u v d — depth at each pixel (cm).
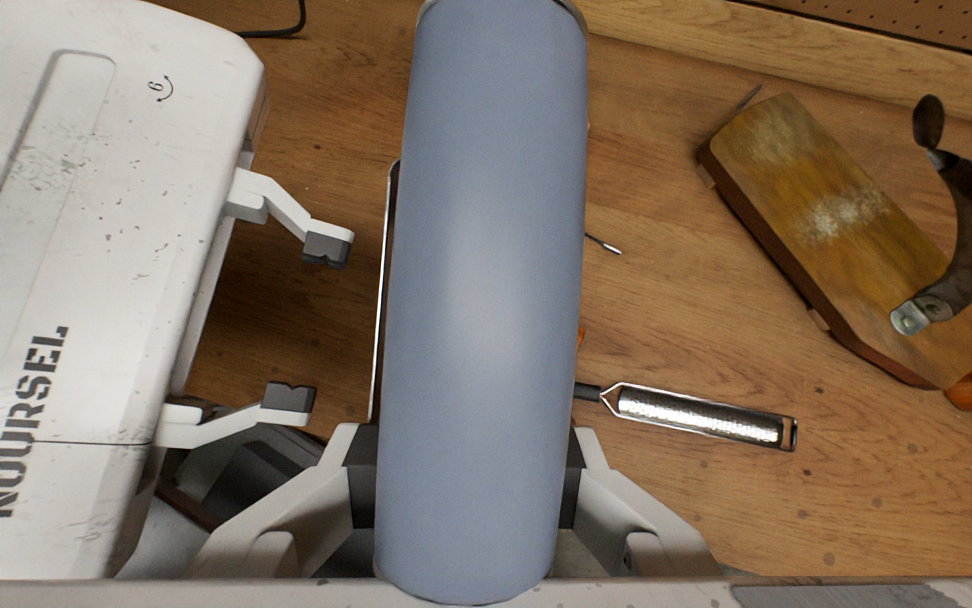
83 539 12.4
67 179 13.3
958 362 46.9
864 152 56.6
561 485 5.8
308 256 17.1
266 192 16.1
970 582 6.0
